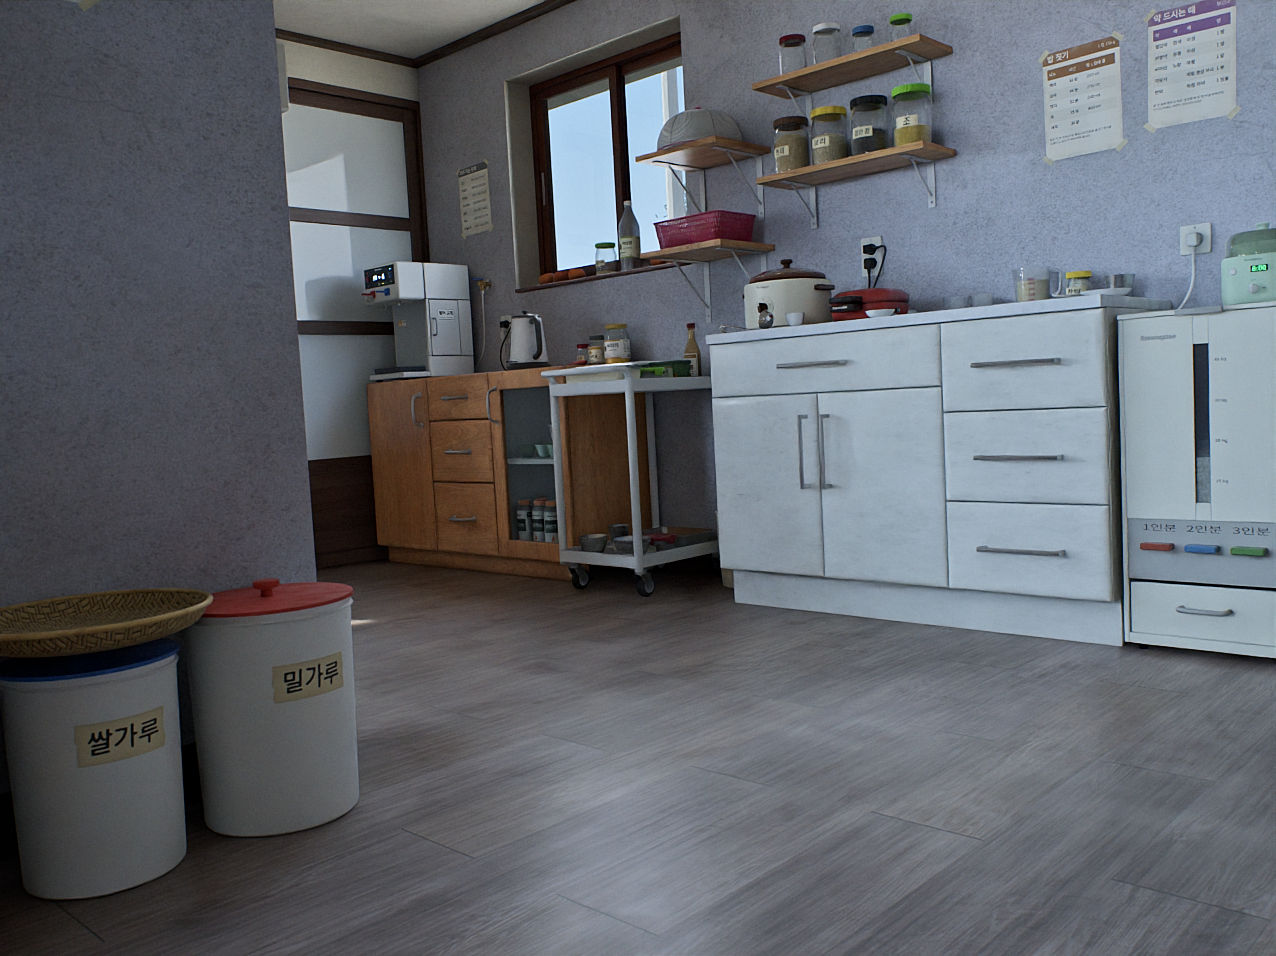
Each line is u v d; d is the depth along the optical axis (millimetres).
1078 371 2592
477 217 4841
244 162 1973
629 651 2882
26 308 1715
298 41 4596
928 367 2861
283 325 2031
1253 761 1832
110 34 1802
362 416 4891
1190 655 2534
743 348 3276
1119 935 1289
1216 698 2193
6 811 1696
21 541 1713
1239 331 2385
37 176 1724
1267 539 2387
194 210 1907
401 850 1654
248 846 1701
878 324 2938
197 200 1911
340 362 4807
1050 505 2671
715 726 2188
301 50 4627
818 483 3136
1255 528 2402
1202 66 2786
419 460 4555
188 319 1901
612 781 1904
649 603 3543
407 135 5033
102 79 1794
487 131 4744
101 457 1799
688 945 1320
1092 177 3000
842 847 1578
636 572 3633
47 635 1441
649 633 3090
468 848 1647
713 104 3880
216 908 1490
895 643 2810
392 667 2846
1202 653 2546
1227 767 1811
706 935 1342
